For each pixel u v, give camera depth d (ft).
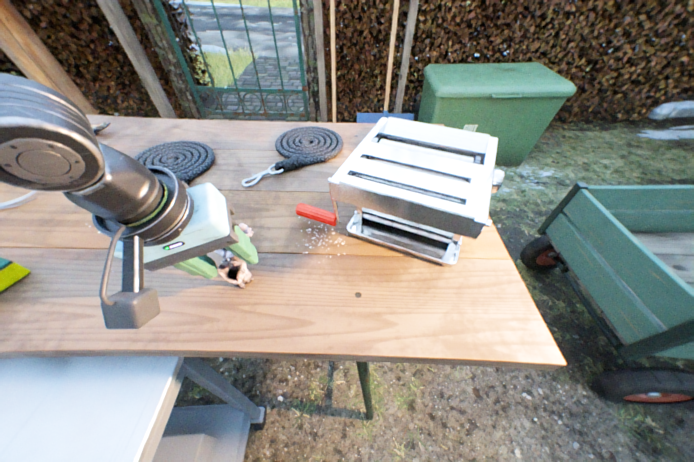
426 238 1.589
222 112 8.049
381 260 1.487
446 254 1.505
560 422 3.083
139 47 6.426
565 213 3.449
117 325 0.626
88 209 0.632
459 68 5.994
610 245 2.790
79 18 6.960
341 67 8.844
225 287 1.366
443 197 1.118
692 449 3.005
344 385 3.298
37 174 0.506
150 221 0.699
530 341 1.184
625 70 7.169
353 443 2.920
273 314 1.265
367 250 1.537
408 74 7.211
